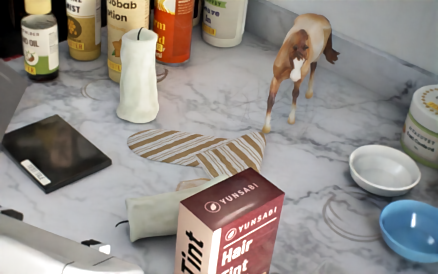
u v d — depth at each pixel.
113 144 0.809
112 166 0.774
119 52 0.894
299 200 0.756
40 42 0.869
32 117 0.840
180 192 0.676
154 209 0.658
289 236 0.705
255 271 0.565
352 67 0.983
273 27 1.057
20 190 0.725
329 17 0.996
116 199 0.728
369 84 0.975
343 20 0.981
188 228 0.512
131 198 0.673
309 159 0.822
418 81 0.917
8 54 1.160
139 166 0.779
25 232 0.404
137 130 0.838
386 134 0.884
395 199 0.773
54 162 0.756
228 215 0.502
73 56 0.965
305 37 0.760
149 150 0.802
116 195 0.733
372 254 0.695
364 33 0.965
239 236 0.515
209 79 0.959
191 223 0.506
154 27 0.961
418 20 0.899
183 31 0.953
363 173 0.800
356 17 0.964
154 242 0.679
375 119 0.912
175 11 0.929
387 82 0.952
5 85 0.330
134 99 0.838
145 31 0.822
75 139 0.796
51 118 0.827
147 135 0.827
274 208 0.531
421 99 0.830
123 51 0.808
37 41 0.867
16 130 0.799
